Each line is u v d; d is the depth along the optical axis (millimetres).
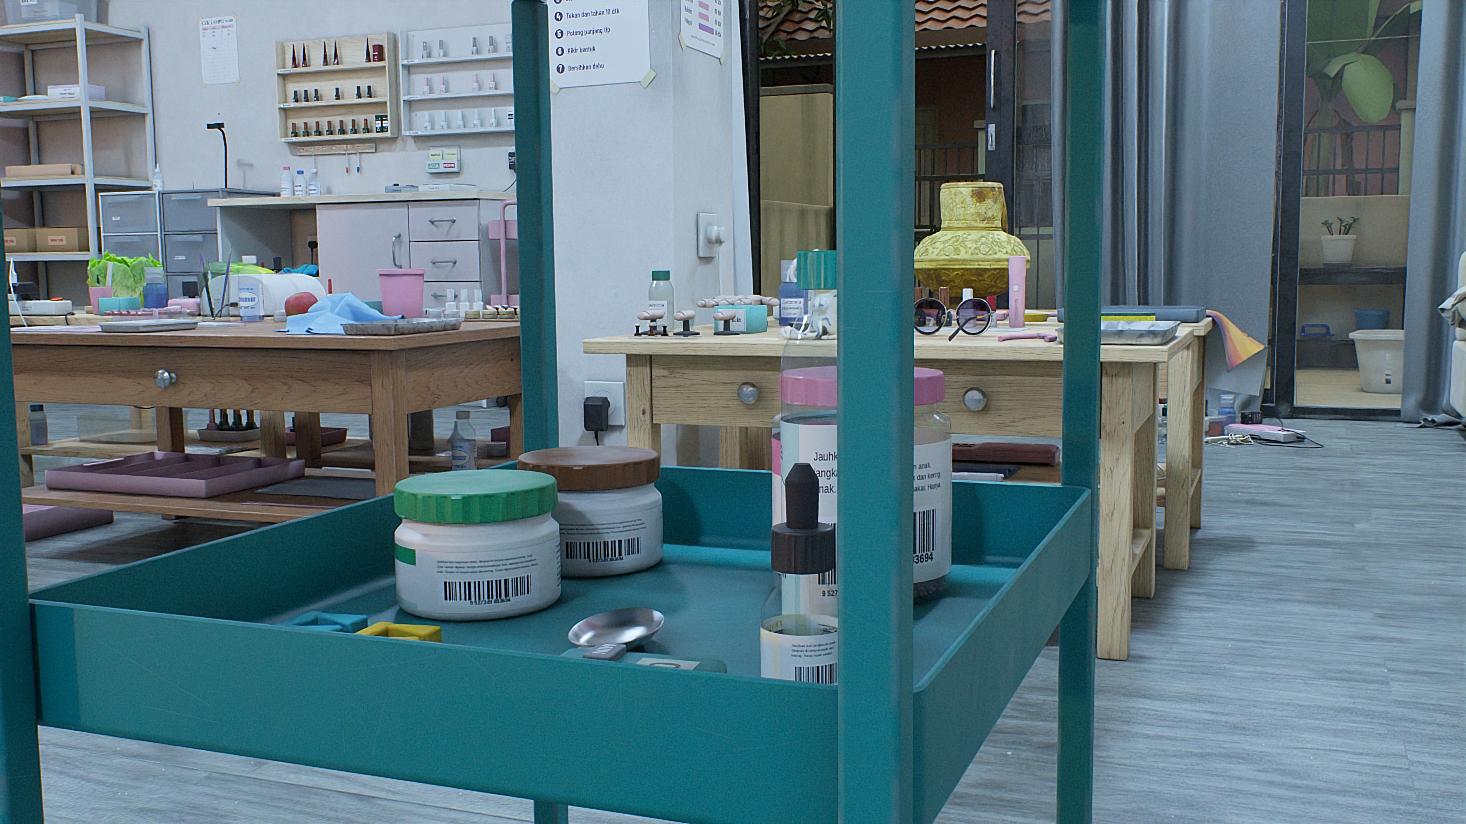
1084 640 756
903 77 358
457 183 5631
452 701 450
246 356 2476
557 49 2644
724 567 767
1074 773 765
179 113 6510
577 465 736
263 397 2472
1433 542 2762
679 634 631
